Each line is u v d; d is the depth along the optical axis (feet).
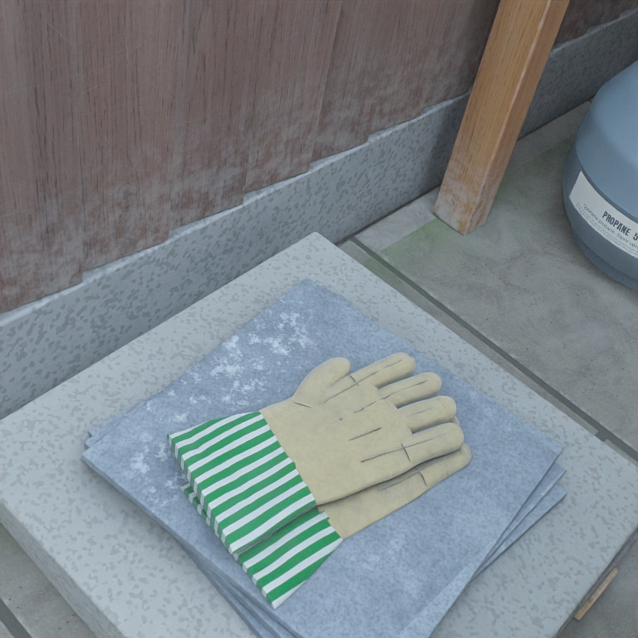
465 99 3.899
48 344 2.784
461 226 3.977
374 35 3.109
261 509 2.261
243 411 2.566
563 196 4.092
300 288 2.952
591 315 3.785
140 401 2.640
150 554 2.311
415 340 3.002
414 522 2.406
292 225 3.450
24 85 2.151
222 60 2.618
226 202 3.048
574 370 3.543
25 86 2.154
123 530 2.345
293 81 2.933
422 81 3.538
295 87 2.958
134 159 2.591
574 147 3.953
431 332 3.041
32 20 2.054
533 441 2.670
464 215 3.937
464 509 2.462
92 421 2.563
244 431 2.416
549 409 2.890
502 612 2.366
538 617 2.374
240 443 2.388
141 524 2.366
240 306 2.975
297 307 2.890
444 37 3.509
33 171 2.334
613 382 3.534
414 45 3.355
